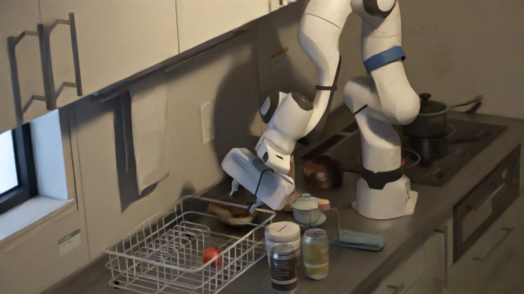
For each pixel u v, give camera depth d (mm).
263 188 3056
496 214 3953
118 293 3046
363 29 3268
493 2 4066
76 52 2335
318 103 3133
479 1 4091
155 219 3347
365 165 3396
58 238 2986
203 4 2777
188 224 3436
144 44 2599
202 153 3511
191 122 3436
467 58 4183
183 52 2823
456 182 3642
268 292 3014
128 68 2561
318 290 3012
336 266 3136
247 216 3364
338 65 3130
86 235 3083
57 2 2331
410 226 3353
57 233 2980
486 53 4140
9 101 2252
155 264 3144
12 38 2235
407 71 4322
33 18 2277
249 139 3736
